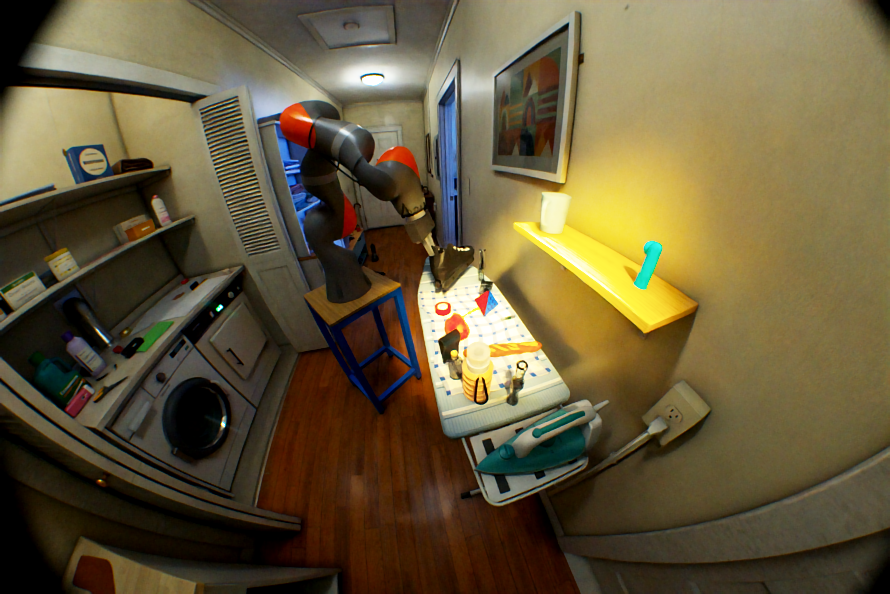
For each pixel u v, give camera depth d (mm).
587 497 550
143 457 338
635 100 275
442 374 594
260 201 1017
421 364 1668
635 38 216
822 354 93
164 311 762
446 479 992
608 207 414
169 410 535
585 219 491
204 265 1145
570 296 602
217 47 535
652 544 270
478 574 610
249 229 1068
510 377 584
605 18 242
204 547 321
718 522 163
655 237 321
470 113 1137
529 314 876
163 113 542
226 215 957
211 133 702
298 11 702
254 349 1282
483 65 815
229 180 872
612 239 422
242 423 1009
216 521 401
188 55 393
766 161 129
